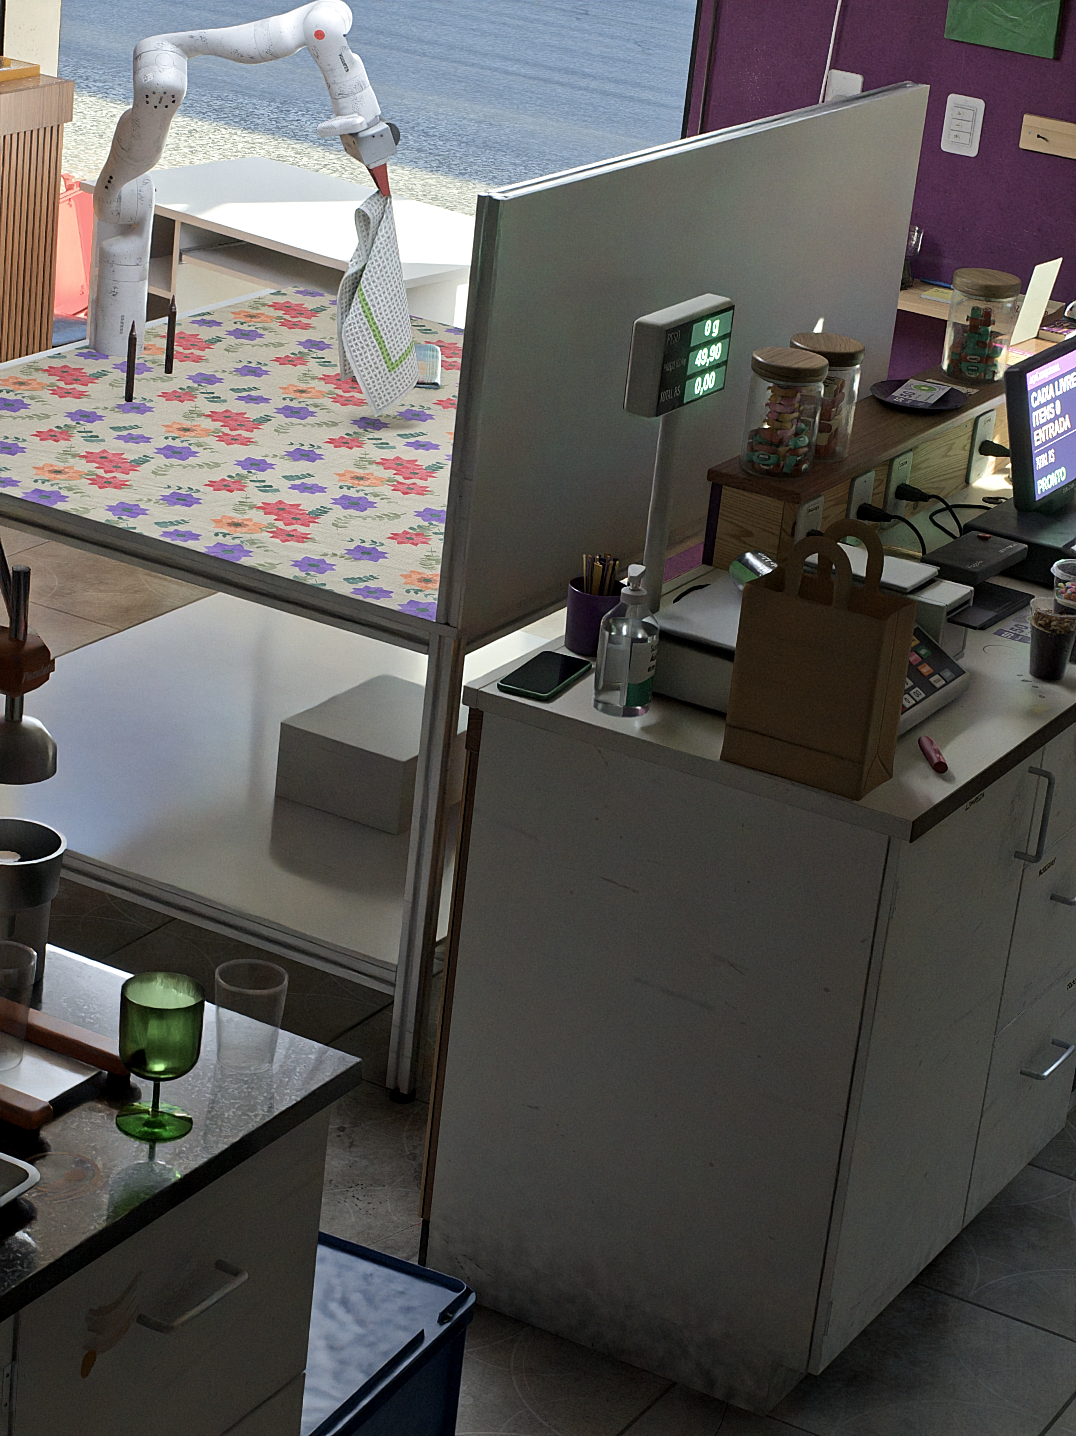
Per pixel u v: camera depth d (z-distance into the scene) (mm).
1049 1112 5176
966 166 6839
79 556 7583
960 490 5554
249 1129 3215
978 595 5019
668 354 4311
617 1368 4659
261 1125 3227
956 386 5594
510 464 4997
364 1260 4237
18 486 5410
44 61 8177
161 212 7545
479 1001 4629
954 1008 4615
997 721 4559
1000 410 5620
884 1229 4605
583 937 4514
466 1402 4539
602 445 5246
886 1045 4401
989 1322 4878
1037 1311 4922
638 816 4419
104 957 5694
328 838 5672
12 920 3201
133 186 6078
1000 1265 5037
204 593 7443
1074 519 5234
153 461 5609
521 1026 4605
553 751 4458
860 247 5921
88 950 5710
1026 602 5018
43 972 3470
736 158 5388
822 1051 4375
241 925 5378
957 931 4535
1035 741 4539
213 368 6172
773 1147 4453
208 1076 3306
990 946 4683
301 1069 3340
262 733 6081
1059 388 5213
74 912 5843
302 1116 3291
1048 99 6715
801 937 4345
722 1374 4597
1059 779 4758
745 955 4395
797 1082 4407
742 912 4379
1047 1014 5022
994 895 4637
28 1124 3139
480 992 4624
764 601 4233
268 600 5178
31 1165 3067
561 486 5161
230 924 5401
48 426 5731
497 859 4550
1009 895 4697
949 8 6733
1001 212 6828
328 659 6470
